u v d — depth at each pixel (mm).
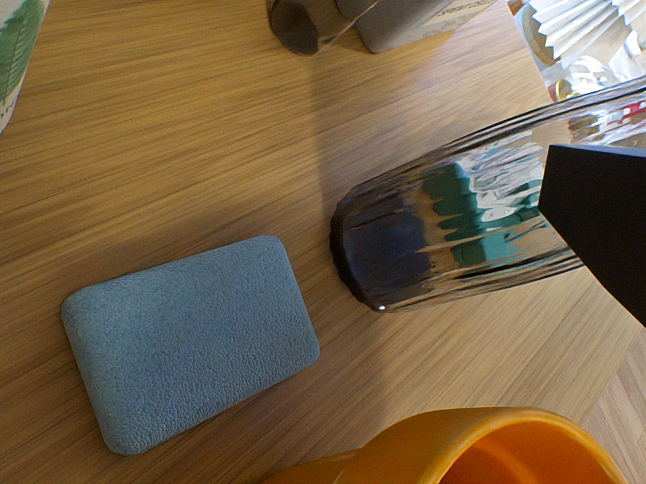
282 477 228
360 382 294
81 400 211
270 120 298
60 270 217
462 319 356
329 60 337
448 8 335
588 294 460
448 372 337
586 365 433
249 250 242
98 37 249
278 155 296
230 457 242
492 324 374
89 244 226
